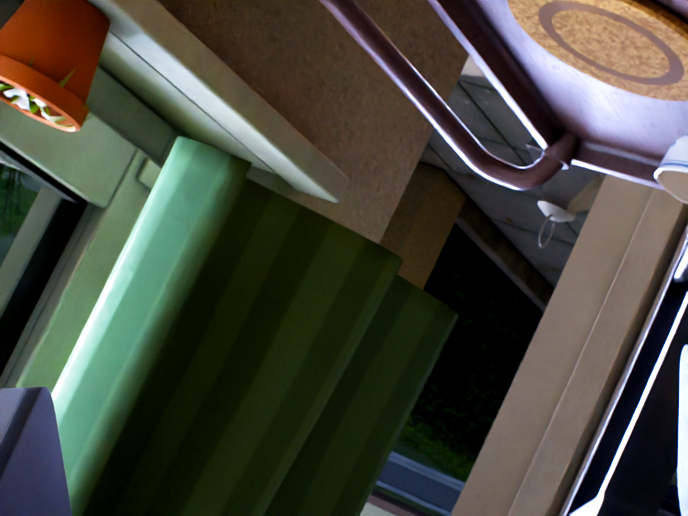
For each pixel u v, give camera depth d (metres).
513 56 1.282
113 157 1.420
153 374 1.188
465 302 5.390
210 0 1.352
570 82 1.277
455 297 5.356
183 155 1.131
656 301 2.545
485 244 5.013
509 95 1.317
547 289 5.490
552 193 2.968
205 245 1.104
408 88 1.280
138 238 1.128
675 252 2.701
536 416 2.707
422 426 5.405
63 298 1.421
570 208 2.969
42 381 1.428
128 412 1.087
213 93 1.305
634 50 1.110
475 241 5.029
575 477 2.626
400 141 1.673
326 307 1.199
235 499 1.169
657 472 1.320
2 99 1.250
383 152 1.652
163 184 1.133
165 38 1.232
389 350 1.319
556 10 1.108
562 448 2.595
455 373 5.521
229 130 1.413
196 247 1.106
